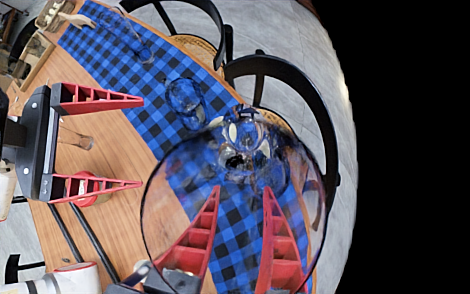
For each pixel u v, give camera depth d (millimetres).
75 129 729
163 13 481
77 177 167
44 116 196
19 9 2732
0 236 2708
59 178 191
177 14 781
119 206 540
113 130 580
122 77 546
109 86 593
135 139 510
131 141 522
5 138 183
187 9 702
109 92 157
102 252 551
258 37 323
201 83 326
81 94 182
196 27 690
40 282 417
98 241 583
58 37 843
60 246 737
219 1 463
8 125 184
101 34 612
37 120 191
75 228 683
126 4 507
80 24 658
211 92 305
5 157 225
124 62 535
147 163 473
